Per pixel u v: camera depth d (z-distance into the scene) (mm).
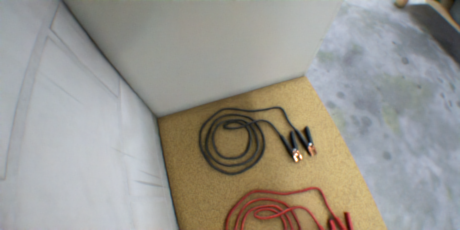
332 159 543
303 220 476
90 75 287
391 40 979
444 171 642
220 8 340
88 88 271
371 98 809
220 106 634
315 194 503
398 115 767
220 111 622
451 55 933
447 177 630
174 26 345
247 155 560
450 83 838
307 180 521
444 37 1007
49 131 172
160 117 624
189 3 312
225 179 533
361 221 463
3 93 125
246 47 460
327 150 556
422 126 737
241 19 378
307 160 546
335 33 999
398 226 573
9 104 129
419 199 606
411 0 1190
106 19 284
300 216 481
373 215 466
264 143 567
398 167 667
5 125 121
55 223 144
